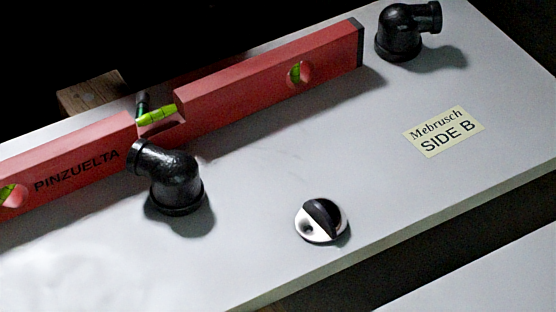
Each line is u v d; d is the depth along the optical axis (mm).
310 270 858
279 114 988
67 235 891
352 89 1009
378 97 1001
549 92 1000
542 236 877
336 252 871
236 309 838
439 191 915
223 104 956
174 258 870
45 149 891
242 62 963
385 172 932
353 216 898
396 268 1771
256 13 2260
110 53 2179
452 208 908
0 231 895
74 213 908
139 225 896
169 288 849
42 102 1646
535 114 979
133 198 918
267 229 890
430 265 1774
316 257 868
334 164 941
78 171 911
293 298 1733
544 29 2199
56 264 869
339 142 960
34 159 883
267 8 2271
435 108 988
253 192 920
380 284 1749
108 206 912
